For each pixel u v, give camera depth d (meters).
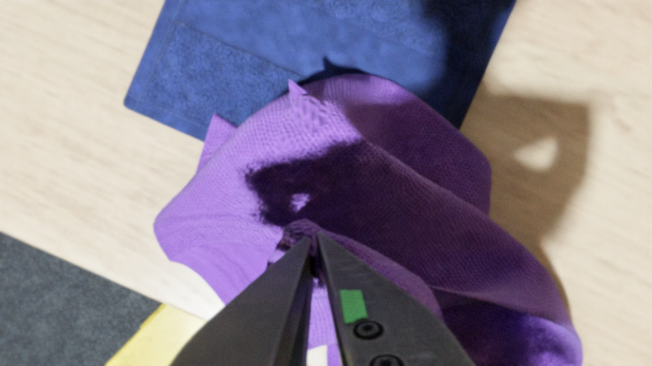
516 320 0.222
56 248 0.233
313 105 0.168
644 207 0.225
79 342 1.113
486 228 0.210
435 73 0.222
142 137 0.230
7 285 1.114
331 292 0.102
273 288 0.099
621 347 0.227
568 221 0.226
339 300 0.090
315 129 0.167
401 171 0.183
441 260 0.216
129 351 0.434
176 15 0.224
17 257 1.112
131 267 0.232
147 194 0.231
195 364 0.073
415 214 0.198
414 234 0.207
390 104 0.217
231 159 0.184
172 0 0.224
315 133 0.169
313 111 0.168
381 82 0.217
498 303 0.172
